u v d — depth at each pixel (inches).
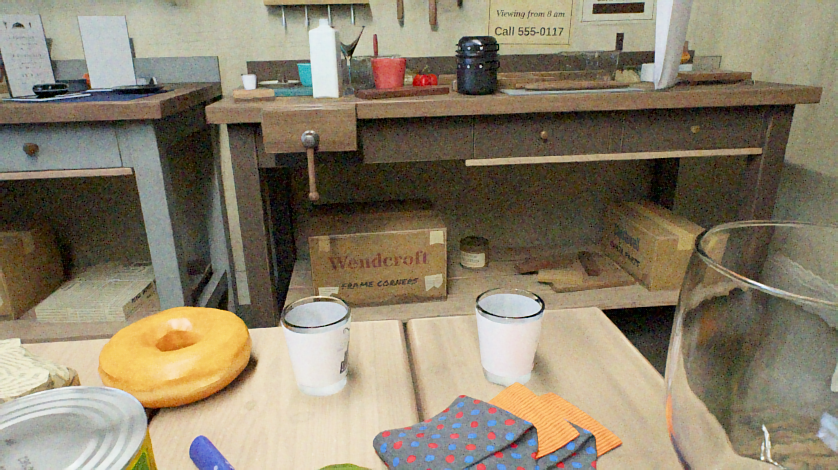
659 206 83.60
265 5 74.41
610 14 80.89
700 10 82.10
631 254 77.98
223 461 11.91
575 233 92.24
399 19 78.49
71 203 82.62
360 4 76.63
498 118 60.29
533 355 14.90
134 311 69.01
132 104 53.62
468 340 17.49
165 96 58.14
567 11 80.17
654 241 71.63
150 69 76.72
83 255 85.43
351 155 60.08
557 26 80.73
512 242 91.68
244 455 12.82
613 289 74.64
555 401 14.27
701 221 93.76
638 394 14.68
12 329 65.98
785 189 84.78
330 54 58.33
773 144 63.99
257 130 58.24
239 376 15.87
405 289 70.96
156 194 58.28
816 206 79.16
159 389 13.76
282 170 80.40
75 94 57.07
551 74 75.79
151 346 15.15
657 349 74.63
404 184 86.60
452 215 89.08
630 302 70.93
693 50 83.11
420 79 67.45
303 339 13.98
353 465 8.97
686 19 61.47
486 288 75.77
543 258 83.28
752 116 63.02
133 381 13.77
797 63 81.23
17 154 55.98
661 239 71.11
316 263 68.19
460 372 15.82
